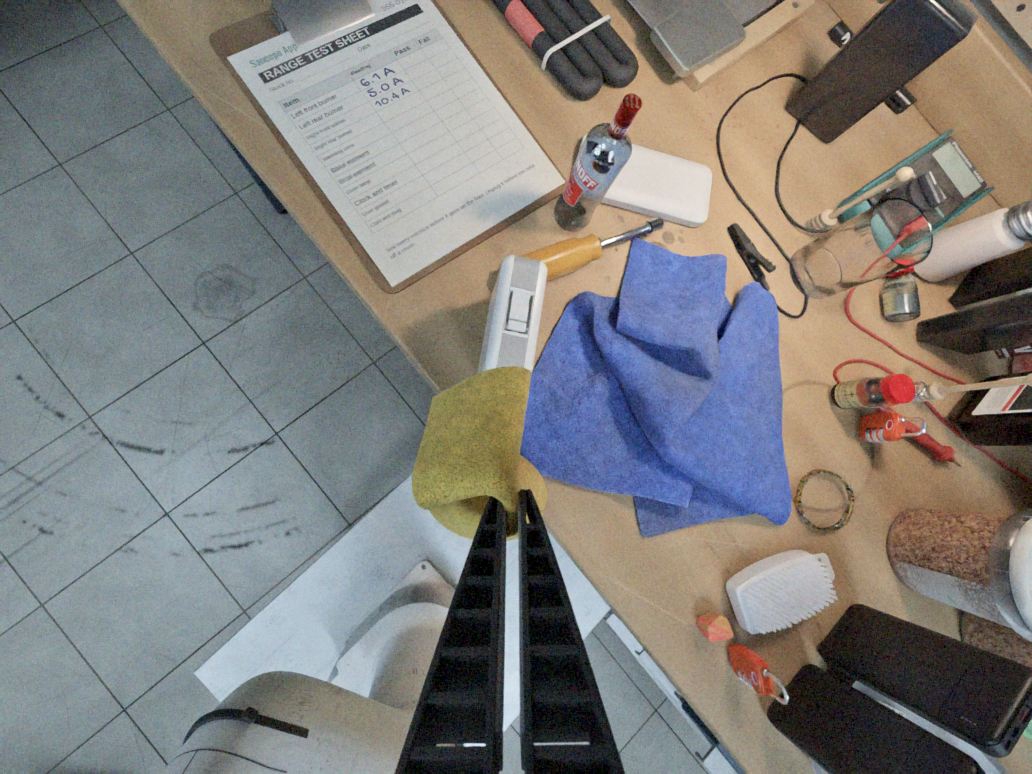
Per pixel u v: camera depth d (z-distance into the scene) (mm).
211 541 1144
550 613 124
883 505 467
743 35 493
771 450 441
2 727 1015
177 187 1269
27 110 1235
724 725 404
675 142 496
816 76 480
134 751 1049
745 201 499
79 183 1227
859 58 443
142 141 1273
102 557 1099
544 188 454
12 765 1008
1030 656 401
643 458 416
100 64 1288
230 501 1166
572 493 414
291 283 1280
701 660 410
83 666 1058
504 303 325
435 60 457
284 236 1298
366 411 1259
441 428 195
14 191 1197
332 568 510
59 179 1220
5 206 1187
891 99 552
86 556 1094
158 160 1272
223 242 1267
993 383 420
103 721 1048
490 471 165
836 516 456
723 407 425
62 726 1034
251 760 234
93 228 1215
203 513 1151
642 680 1268
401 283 415
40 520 1090
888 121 555
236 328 1236
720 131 505
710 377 408
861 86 460
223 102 418
